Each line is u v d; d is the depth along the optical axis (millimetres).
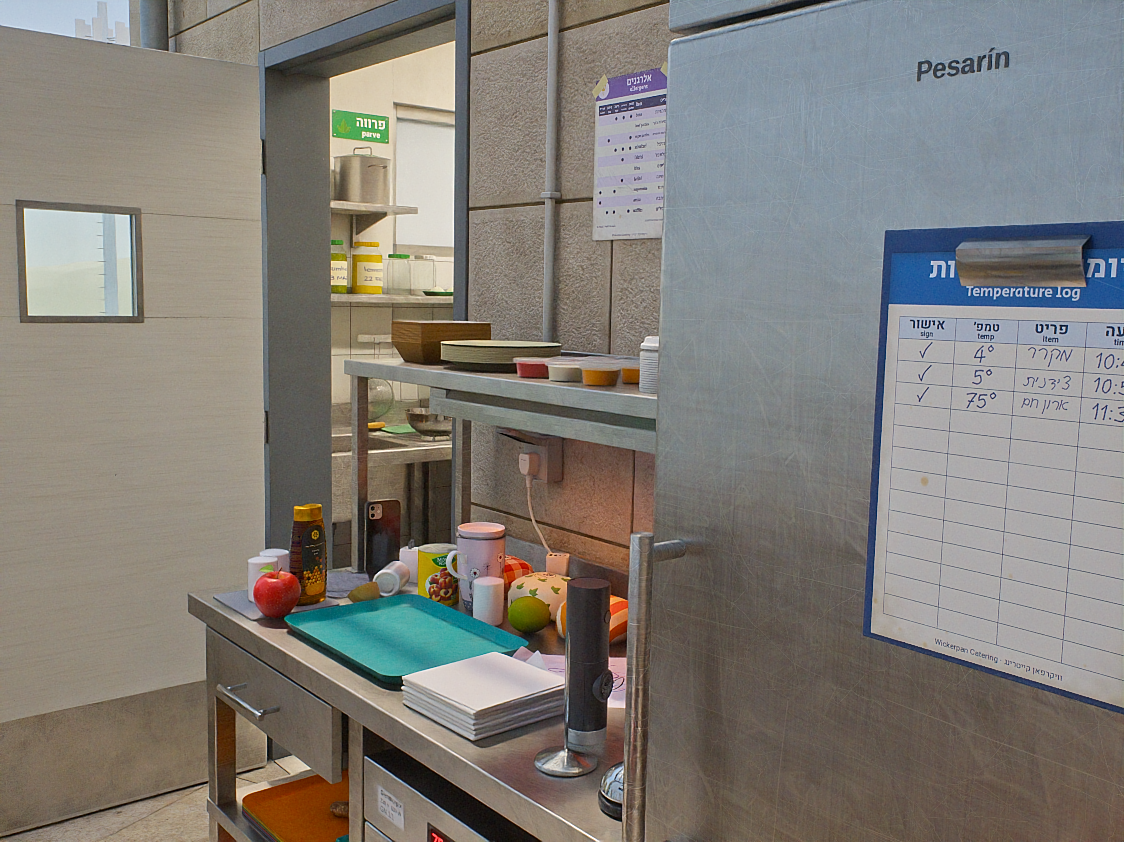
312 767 1684
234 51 3360
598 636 1377
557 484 2245
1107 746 736
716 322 987
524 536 2342
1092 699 737
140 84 2943
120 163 2932
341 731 1638
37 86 2788
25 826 2960
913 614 839
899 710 861
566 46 2141
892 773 870
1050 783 769
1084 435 729
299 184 3292
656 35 1948
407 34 2680
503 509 2398
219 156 3096
